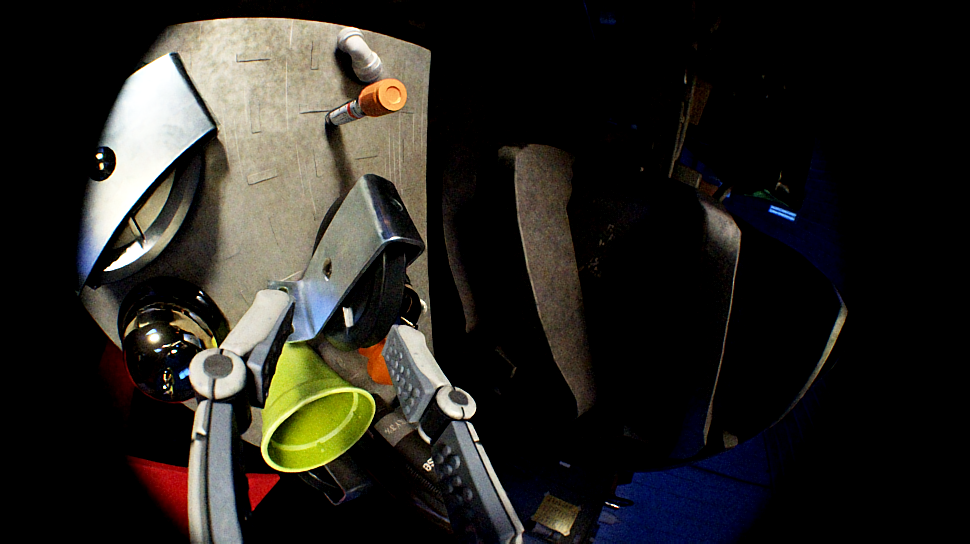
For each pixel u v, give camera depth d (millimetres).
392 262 100
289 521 429
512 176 250
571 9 523
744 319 118
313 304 120
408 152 174
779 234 1454
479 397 1698
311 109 90
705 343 118
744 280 118
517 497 961
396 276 100
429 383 54
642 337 214
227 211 74
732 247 91
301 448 99
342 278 98
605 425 249
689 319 138
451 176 447
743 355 119
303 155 103
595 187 244
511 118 1127
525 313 276
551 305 263
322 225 131
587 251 251
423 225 233
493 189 382
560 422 328
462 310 422
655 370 207
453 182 447
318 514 576
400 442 198
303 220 123
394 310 101
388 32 367
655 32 247
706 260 111
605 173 253
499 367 363
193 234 58
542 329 259
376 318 91
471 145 444
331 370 130
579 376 258
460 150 436
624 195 219
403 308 190
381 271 89
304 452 98
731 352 131
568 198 264
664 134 454
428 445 206
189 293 58
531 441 1346
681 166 456
